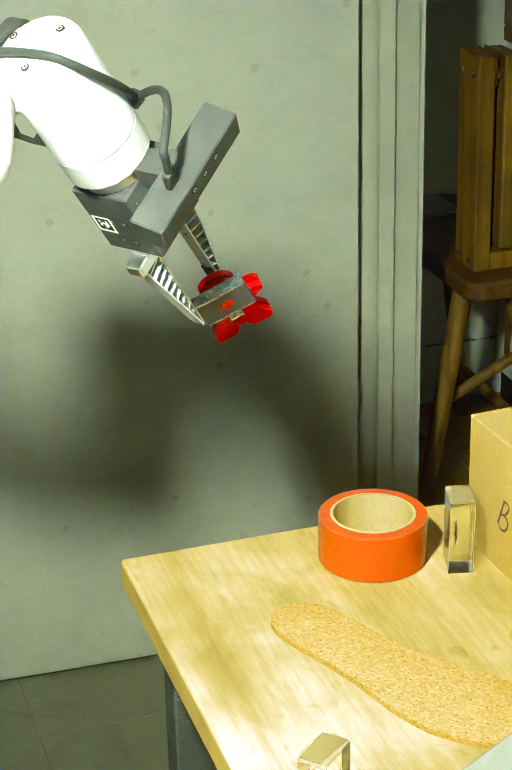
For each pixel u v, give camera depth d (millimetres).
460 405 4057
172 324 2956
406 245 3074
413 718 1472
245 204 2910
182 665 1562
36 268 2853
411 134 2997
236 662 1565
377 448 3198
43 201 2813
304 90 2862
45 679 3143
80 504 3037
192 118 2829
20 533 3026
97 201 1481
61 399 2952
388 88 2939
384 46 2908
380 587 1677
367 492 1751
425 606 1644
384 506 1749
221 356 3003
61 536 3050
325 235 2970
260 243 2944
